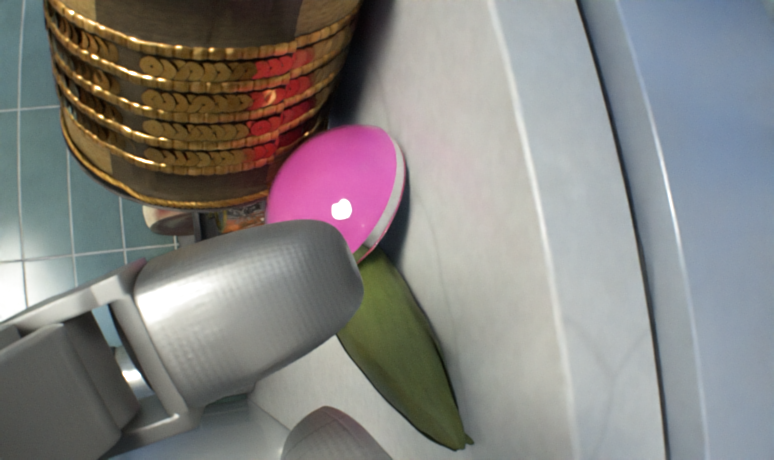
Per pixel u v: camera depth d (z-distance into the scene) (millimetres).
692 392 174
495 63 149
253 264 77
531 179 142
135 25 155
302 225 83
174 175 210
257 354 77
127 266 81
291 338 78
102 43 162
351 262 85
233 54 166
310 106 216
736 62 216
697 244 180
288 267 78
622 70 192
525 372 150
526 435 151
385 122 220
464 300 178
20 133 622
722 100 204
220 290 75
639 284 149
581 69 155
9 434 59
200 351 75
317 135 217
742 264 190
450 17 167
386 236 231
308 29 179
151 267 79
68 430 66
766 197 206
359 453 62
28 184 617
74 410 68
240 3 154
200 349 75
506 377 159
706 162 191
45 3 167
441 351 185
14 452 59
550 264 138
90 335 79
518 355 153
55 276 613
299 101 205
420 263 205
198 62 166
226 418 560
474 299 172
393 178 195
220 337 75
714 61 208
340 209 191
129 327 75
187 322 74
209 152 200
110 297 74
